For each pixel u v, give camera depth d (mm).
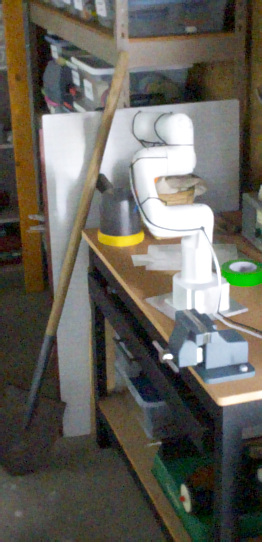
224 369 2150
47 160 3126
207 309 2437
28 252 4686
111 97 3077
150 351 2555
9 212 4895
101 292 2952
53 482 3201
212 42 3176
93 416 3430
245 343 2156
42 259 4891
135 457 2980
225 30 3240
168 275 2732
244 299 2559
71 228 3220
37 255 4705
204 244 2417
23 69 4428
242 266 2728
